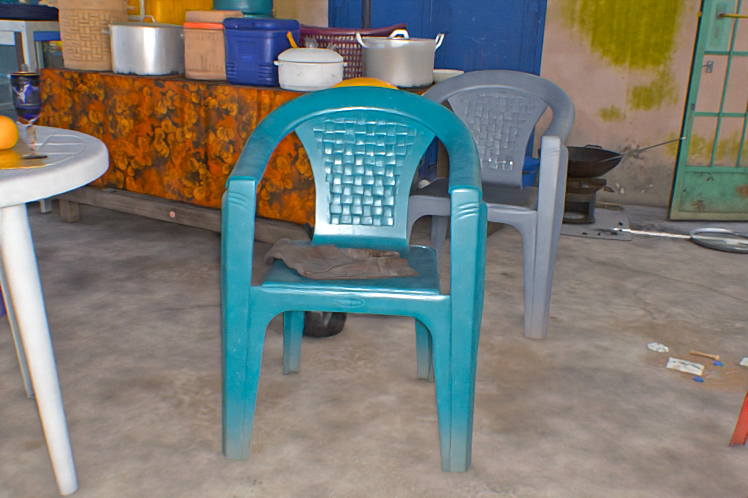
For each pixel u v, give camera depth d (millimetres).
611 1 3907
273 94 2705
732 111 3925
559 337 2406
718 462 1747
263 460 1697
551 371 2172
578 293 2799
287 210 2809
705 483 1666
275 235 2831
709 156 4016
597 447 1792
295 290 1608
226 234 1592
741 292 2866
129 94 3057
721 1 3520
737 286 2930
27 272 1416
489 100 2686
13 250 1393
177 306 2554
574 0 3947
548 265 2337
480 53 4136
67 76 3210
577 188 3624
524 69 4105
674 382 2130
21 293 1418
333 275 1652
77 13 3165
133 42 3035
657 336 2438
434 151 4358
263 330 1630
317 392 2008
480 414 1924
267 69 2771
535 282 2356
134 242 3229
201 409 1904
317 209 1906
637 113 4038
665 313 2634
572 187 3626
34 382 1477
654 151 4075
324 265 1712
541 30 4026
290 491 1591
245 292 1611
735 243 3493
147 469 1650
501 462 1719
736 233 3624
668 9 3855
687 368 2204
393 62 2818
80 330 2341
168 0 3392
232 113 2820
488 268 3045
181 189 3049
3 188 1217
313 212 2752
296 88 2696
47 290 2658
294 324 2052
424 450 1757
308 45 2988
